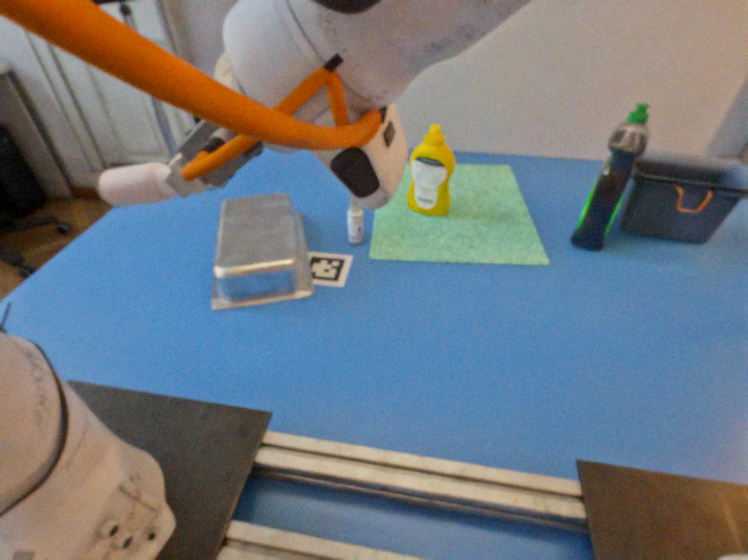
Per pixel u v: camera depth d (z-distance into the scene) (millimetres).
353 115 213
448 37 180
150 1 1763
